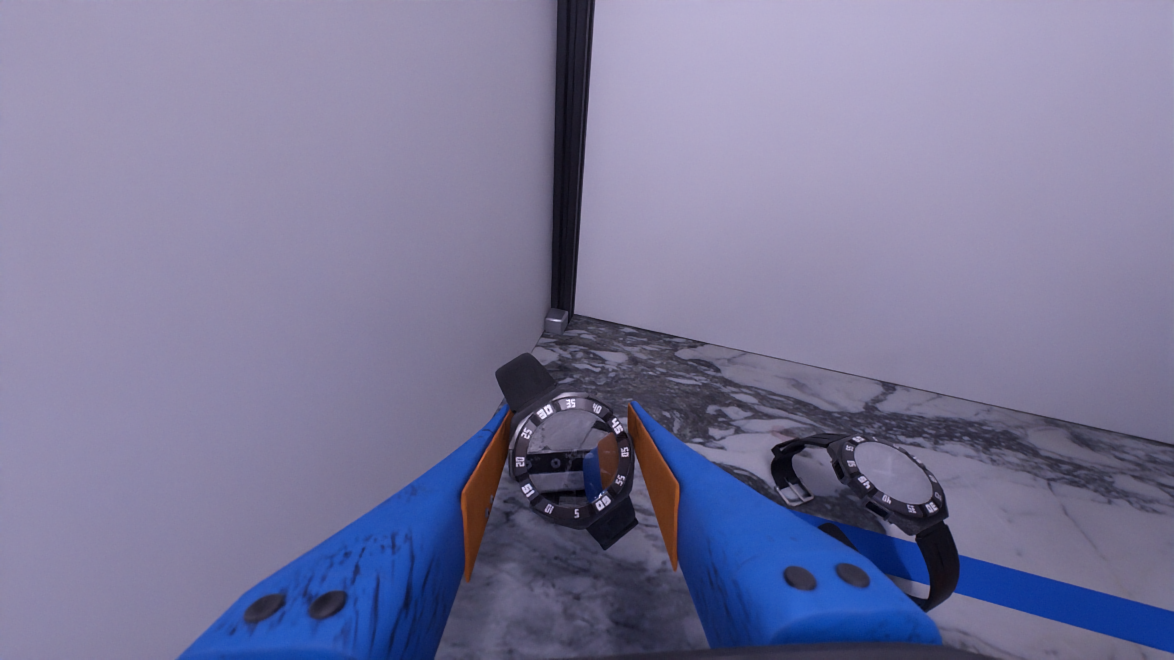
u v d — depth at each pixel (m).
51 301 0.065
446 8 0.144
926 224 0.277
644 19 0.249
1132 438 0.329
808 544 0.067
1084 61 0.213
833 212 0.287
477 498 0.101
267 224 0.097
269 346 0.105
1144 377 0.301
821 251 0.305
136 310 0.076
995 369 0.327
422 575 0.067
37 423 0.067
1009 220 0.263
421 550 0.070
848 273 0.310
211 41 0.079
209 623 0.105
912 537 0.242
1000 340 0.312
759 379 0.347
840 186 0.276
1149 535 0.257
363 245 0.129
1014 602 0.216
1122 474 0.297
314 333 0.118
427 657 0.068
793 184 0.283
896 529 0.245
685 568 0.088
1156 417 0.317
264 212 0.096
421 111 0.143
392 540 0.069
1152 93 0.213
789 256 0.314
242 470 0.105
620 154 0.300
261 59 0.088
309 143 0.103
